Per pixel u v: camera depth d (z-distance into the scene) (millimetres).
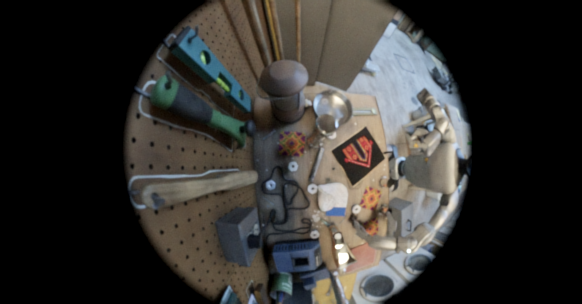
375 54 1549
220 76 160
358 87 1440
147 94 56
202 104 119
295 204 409
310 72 1175
